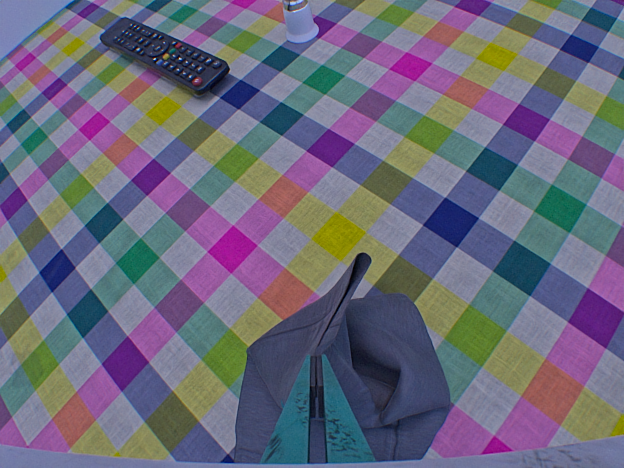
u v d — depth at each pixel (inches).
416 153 13.10
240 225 13.05
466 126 13.25
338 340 8.70
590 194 11.40
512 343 10.03
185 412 10.70
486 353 10.05
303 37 16.40
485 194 12.03
